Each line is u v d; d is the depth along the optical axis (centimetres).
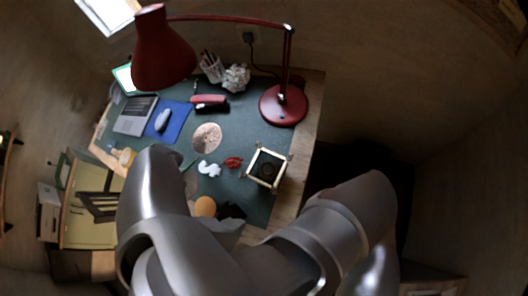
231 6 42.2
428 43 25.7
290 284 6.3
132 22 51.0
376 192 11.5
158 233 5.7
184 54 23.5
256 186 49.1
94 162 112.2
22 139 45.2
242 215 45.1
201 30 54.7
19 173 42.7
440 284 21.9
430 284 24.0
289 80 59.4
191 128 62.0
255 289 5.3
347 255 8.1
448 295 17.7
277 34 49.5
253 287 5.3
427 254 50.4
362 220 9.4
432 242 50.5
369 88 56.0
